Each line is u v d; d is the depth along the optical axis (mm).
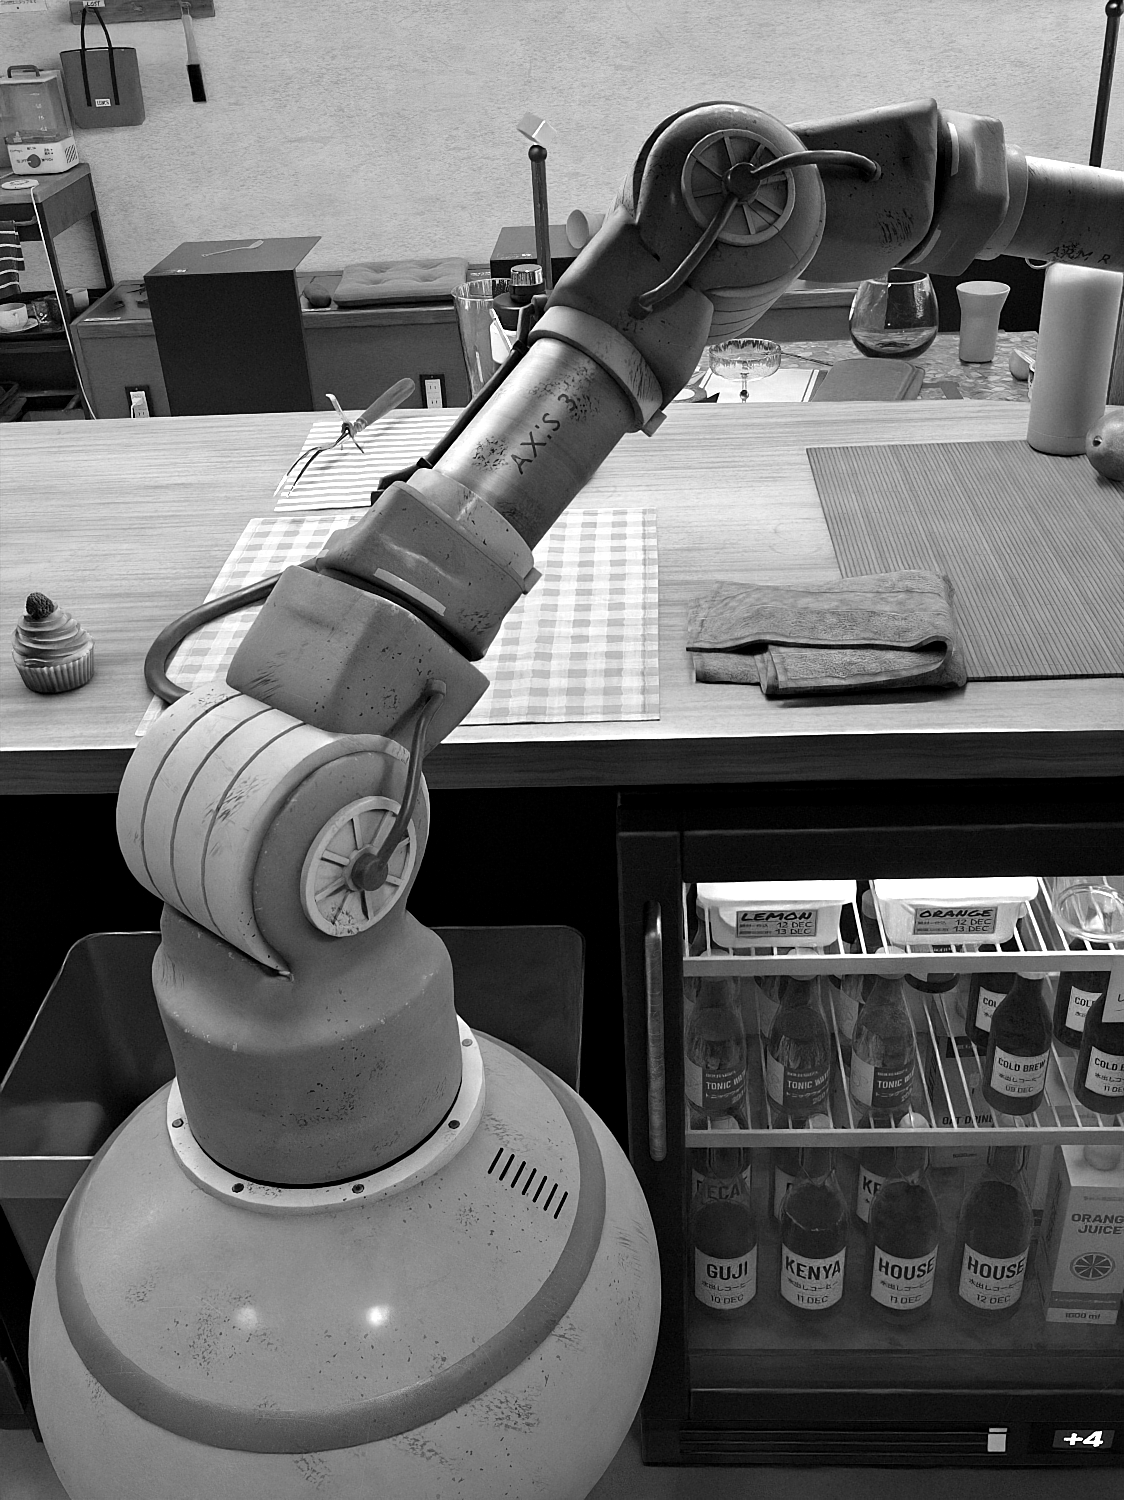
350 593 648
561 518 1415
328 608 650
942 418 1601
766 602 1169
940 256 755
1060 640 1148
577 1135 782
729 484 1472
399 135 4177
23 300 4466
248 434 1681
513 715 1100
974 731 1050
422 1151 719
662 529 1385
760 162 692
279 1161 693
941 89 4053
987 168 733
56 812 1709
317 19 4027
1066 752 1054
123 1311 691
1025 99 4057
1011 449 1501
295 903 622
